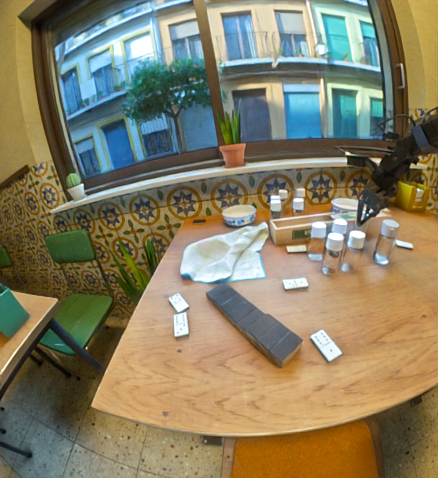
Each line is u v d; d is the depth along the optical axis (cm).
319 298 31.2
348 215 48.4
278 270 40.2
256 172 70.3
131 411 18.4
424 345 17.0
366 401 14.7
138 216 83.5
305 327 26.8
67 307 79.1
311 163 63.2
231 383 21.3
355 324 24.7
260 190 73.9
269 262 43.3
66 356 97.1
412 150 21.9
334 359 21.0
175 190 76.2
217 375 22.6
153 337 29.4
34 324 32.9
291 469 22.1
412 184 55.0
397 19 28.3
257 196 75.3
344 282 33.1
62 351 56.9
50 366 88.4
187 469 45.5
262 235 53.8
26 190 77.8
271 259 44.2
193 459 49.5
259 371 22.2
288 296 33.2
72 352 56.7
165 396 20.4
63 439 48.9
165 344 28.0
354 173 65.9
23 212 85.7
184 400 19.8
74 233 71.5
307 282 35.4
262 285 37.1
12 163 68.8
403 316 22.6
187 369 23.8
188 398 20.0
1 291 33.3
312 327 26.5
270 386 20.1
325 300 30.5
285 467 22.7
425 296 23.9
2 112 52.0
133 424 63.1
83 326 67.9
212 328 29.9
